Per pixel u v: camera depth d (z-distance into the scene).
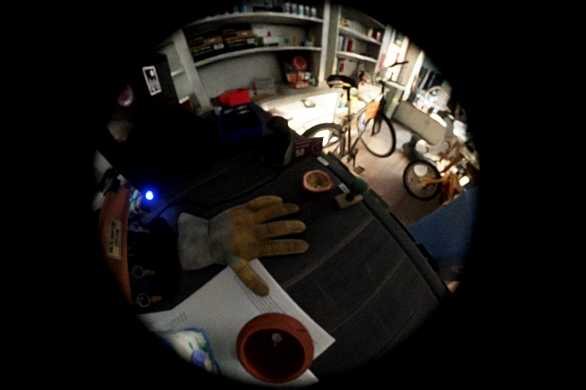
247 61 0.804
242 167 0.303
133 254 0.155
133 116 0.144
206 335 0.108
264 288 0.149
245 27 0.519
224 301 0.148
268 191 0.258
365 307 0.132
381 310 0.124
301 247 0.179
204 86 0.791
